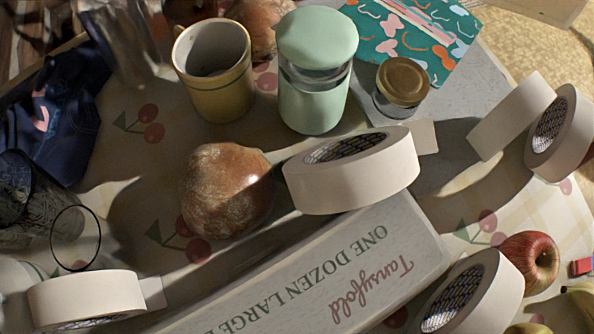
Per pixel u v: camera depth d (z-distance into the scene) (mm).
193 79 317
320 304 273
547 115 373
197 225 320
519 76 1356
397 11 468
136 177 380
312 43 272
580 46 1475
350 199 268
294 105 334
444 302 315
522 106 290
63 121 393
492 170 390
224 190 312
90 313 224
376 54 435
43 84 380
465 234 363
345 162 266
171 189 376
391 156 267
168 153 391
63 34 1234
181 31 351
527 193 380
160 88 421
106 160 387
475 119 409
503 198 378
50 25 1079
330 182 269
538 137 381
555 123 371
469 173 388
